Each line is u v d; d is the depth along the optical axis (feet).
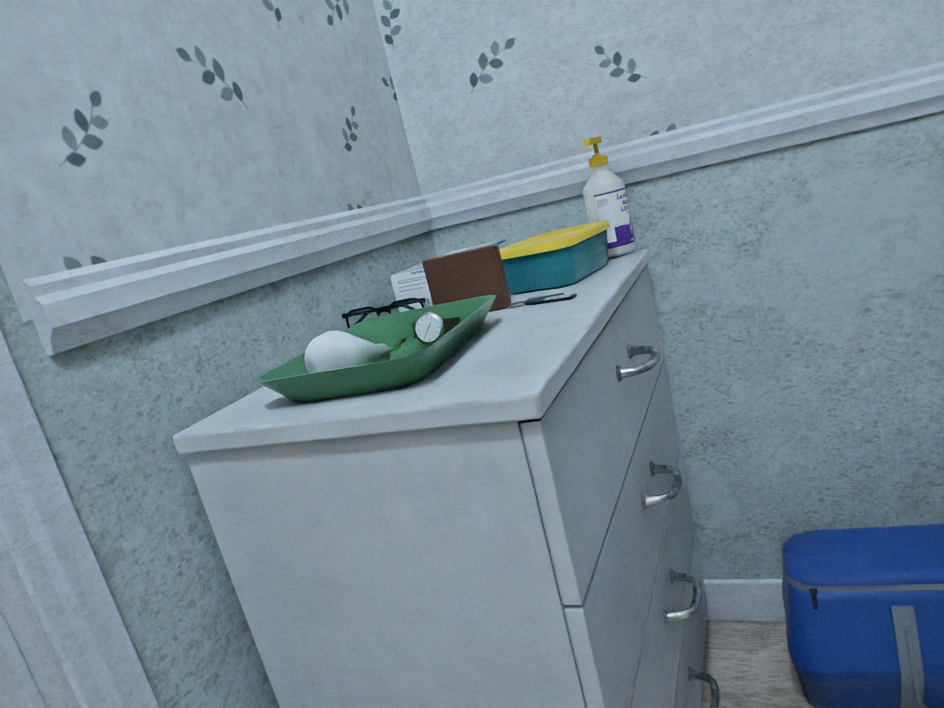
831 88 3.450
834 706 3.579
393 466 2.002
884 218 3.548
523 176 4.132
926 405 3.753
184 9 2.689
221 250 2.661
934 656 3.253
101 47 2.306
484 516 1.940
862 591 3.376
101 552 2.079
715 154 3.710
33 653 1.917
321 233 3.259
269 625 2.432
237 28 2.972
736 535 4.403
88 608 1.962
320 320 3.271
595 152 3.777
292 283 3.110
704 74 3.641
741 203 3.778
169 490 2.343
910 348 3.694
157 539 2.272
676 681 3.094
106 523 2.108
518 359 2.120
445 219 4.405
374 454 2.014
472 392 1.888
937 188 3.420
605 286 3.002
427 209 4.362
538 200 4.154
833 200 3.608
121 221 2.297
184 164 2.592
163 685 2.217
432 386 2.059
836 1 3.327
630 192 3.976
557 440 1.897
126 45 2.405
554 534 1.874
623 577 2.404
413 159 4.396
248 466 2.219
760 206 3.748
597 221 3.799
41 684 1.958
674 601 3.302
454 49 4.081
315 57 3.511
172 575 2.308
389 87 4.230
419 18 4.097
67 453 2.021
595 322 2.433
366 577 2.183
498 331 2.619
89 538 2.049
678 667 3.205
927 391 3.730
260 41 3.110
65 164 2.129
